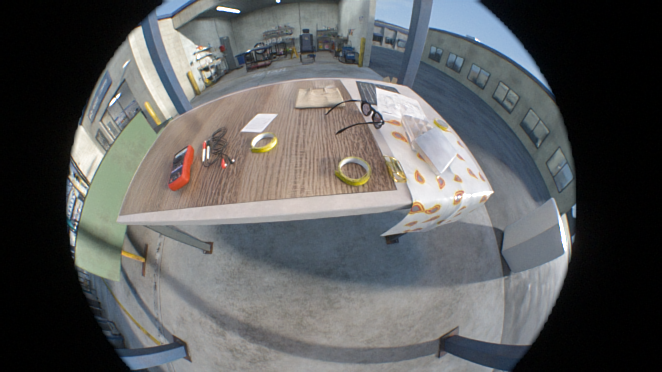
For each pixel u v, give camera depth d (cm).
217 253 92.1
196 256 89.6
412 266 86.8
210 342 56.7
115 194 43.5
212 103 55.4
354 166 30.1
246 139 35.7
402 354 55.6
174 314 61.2
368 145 33.4
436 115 46.0
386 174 29.2
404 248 93.4
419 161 31.5
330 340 66.2
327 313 75.4
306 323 72.2
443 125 42.1
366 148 32.8
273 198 26.8
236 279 84.1
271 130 37.0
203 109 53.2
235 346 59.2
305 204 26.4
